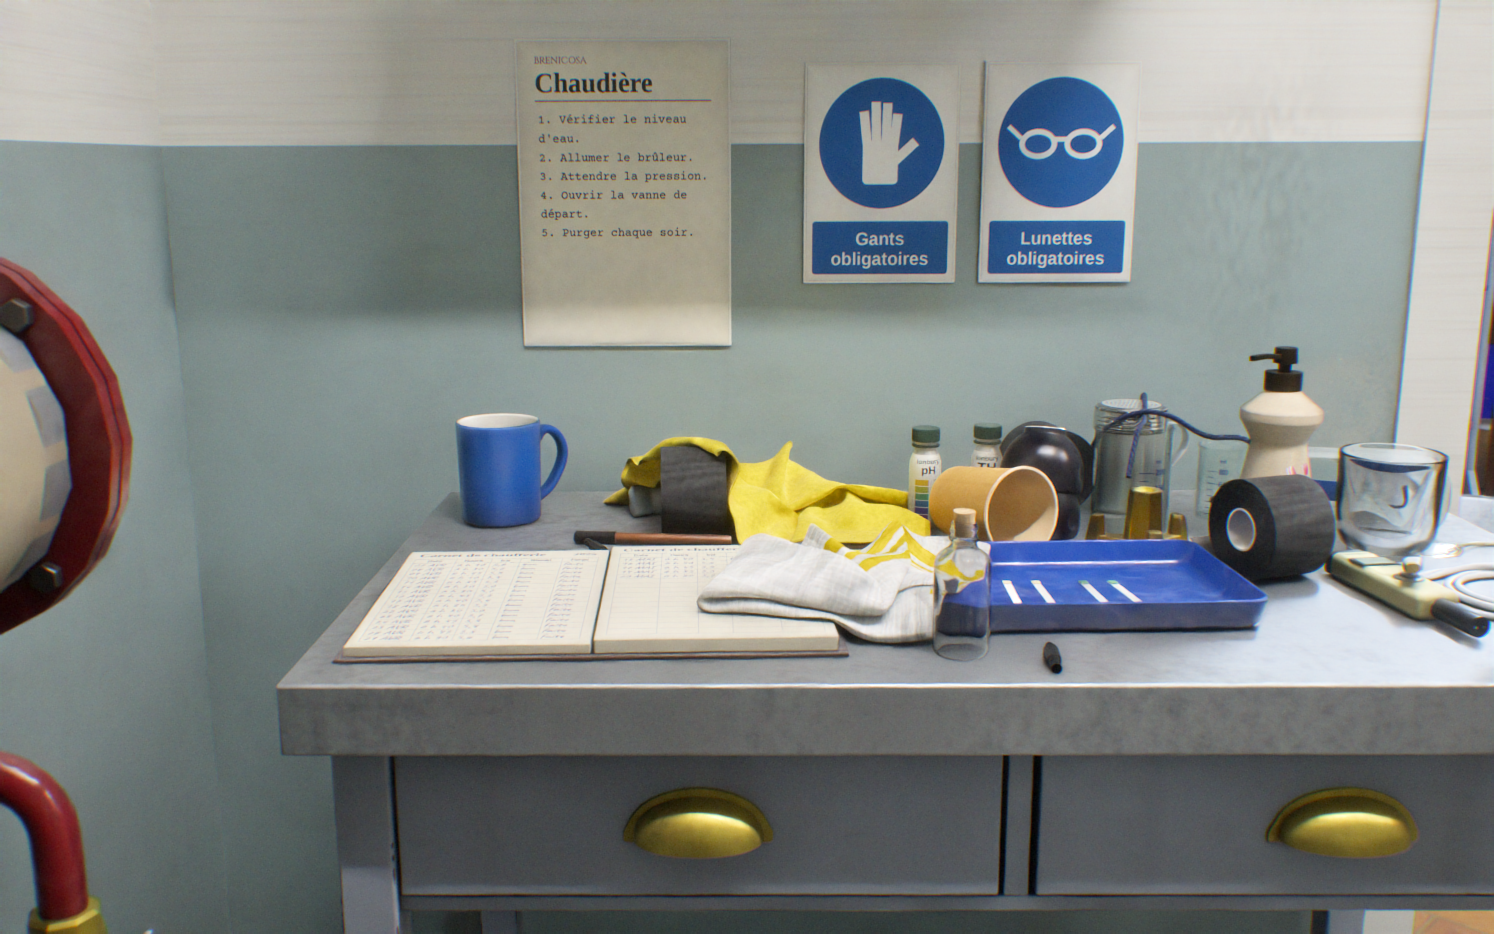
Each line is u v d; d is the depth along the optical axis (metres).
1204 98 1.390
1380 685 0.908
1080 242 1.416
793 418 1.458
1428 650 0.969
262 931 1.585
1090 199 1.407
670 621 0.990
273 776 1.544
